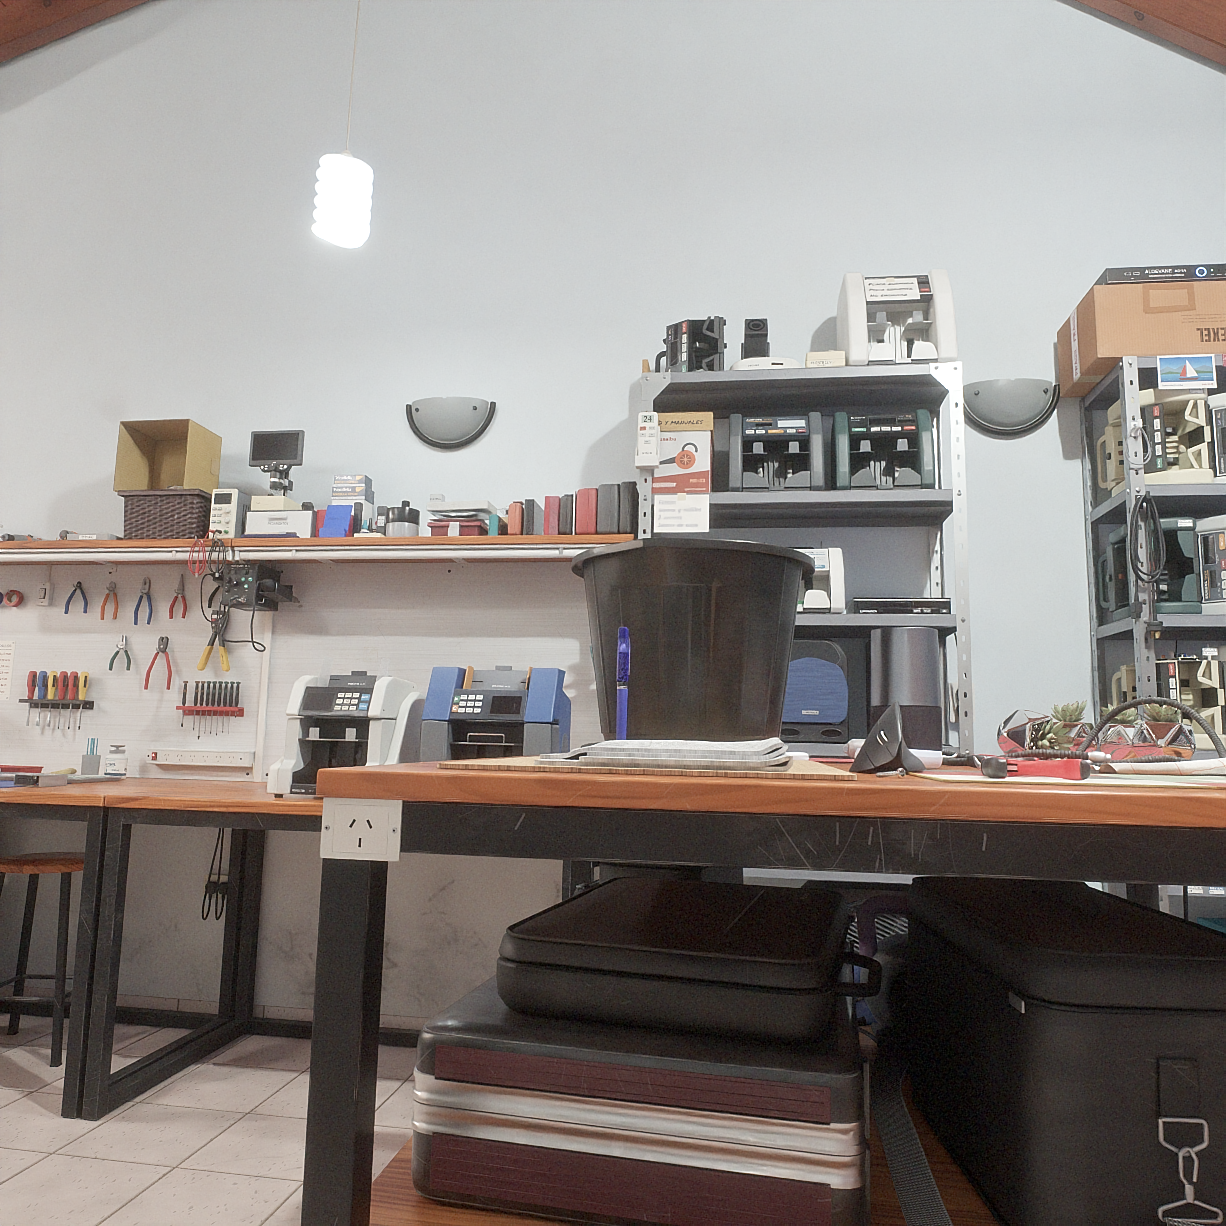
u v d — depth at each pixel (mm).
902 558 2834
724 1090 728
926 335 2709
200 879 3025
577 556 1221
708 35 3181
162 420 2968
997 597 2776
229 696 3049
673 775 755
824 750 2469
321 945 703
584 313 3103
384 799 708
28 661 3209
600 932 839
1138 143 2906
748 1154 718
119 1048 2700
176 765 3072
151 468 3145
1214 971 684
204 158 3417
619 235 3125
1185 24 2830
